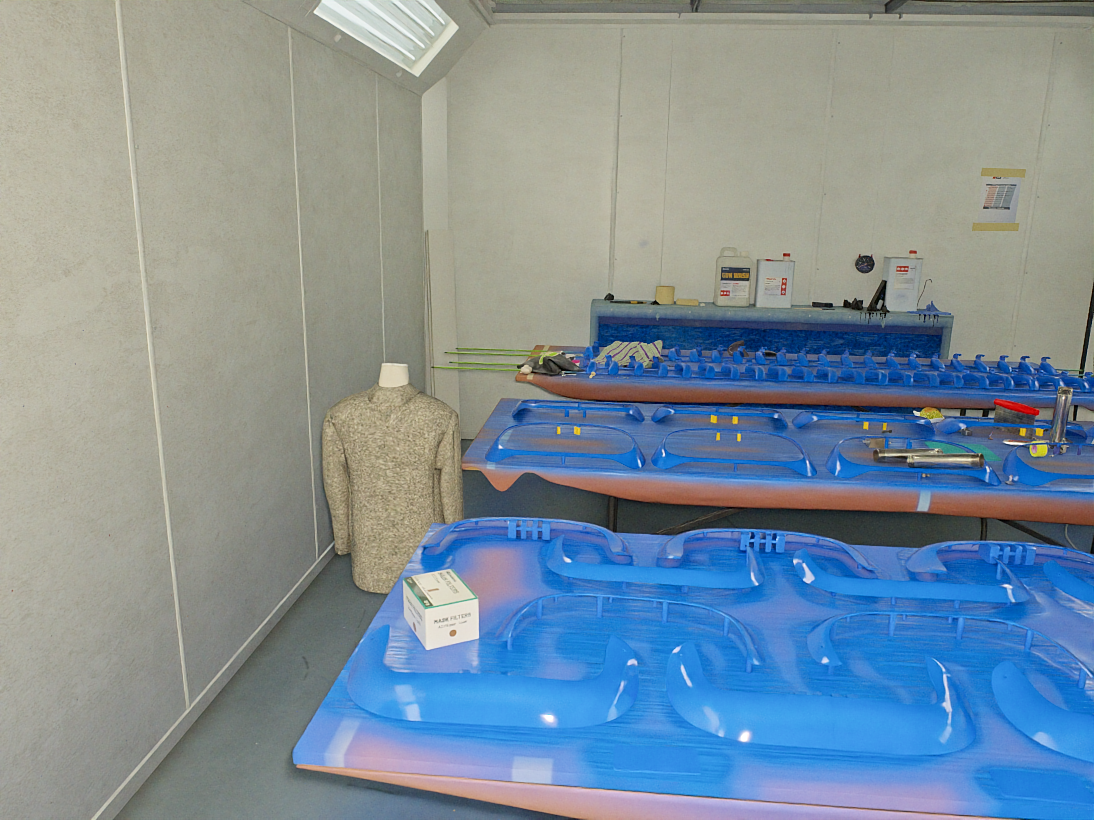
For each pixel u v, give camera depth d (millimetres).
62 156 1711
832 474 2225
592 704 1140
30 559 1666
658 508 4090
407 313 4544
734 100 4608
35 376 1660
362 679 1188
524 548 1709
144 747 2108
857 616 1447
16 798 1647
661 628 1394
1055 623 1431
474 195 4869
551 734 1109
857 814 1009
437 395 5028
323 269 3245
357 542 2159
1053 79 4425
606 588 1537
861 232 4719
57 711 1765
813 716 1102
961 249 4691
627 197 4791
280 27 2748
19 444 1623
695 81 4603
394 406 2072
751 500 2211
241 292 2553
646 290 4913
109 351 1901
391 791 2084
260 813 1997
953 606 1486
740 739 1100
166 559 2183
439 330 4966
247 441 2638
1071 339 4755
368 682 1176
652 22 4506
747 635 1310
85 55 1768
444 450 2101
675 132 4679
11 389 1595
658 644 1342
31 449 1657
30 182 1621
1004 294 4729
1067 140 4498
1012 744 1101
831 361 3872
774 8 4281
